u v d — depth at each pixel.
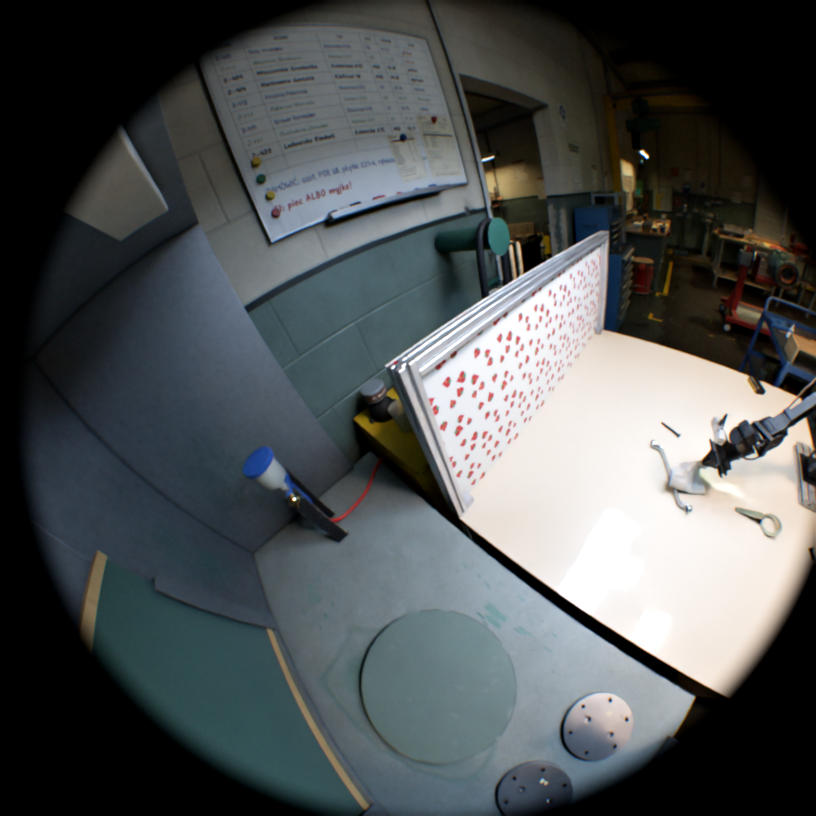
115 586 0.196
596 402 0.993
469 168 0.970
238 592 0.536
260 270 0.646
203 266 0.433
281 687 0.348
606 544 0.599
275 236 0.623
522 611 0.478
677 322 2.261
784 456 0.447
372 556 0.686
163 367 0.442
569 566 0.597
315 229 0.703
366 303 0.939
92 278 0.221
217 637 0.328
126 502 0.353
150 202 0.163
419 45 0.506
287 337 0.787
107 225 0.130
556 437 0.936
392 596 0.584
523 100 1.030
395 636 0.481
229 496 0.660
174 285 0.402
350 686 0.416
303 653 0.490
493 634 0.438
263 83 0.350
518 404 0.897
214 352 0.525
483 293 0.943
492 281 1.353
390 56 0.491
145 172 0.115
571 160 1.496
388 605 0.568
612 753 0.174
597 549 0.600
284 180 0.559
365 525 0.771
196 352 0.492
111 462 0.362
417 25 0.446
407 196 0.787
